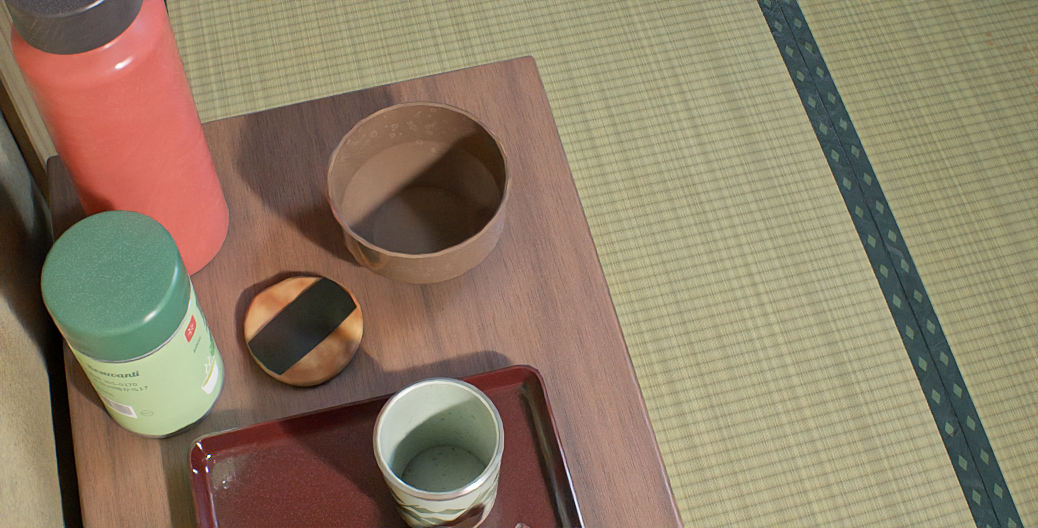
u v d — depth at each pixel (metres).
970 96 1.916
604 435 0.822
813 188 1.838
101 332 0.706
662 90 1.915
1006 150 1.872
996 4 2.000
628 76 1.926
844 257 1.787
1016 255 1.790
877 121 1.893
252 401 0.832
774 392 1.694
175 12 1.981
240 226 0.891
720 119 1.892
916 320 1.743
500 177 0.858
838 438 1.664
